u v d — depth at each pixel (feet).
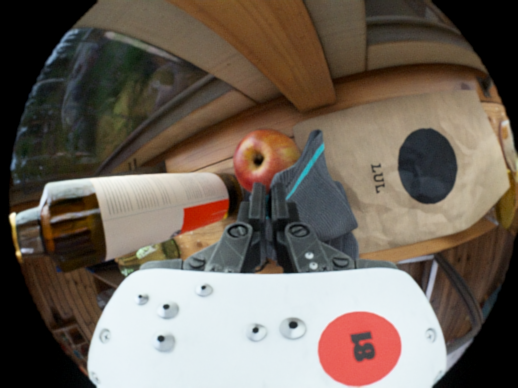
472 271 2.190
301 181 0.489
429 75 0.459
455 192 0.477
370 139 0.605
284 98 0.735
